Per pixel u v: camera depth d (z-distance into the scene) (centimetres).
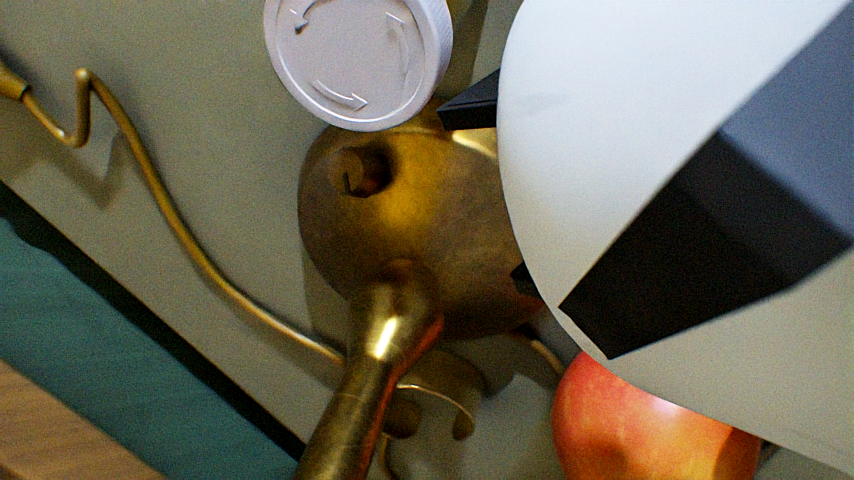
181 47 23.6
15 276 36.9
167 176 28.6
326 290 31.0
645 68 5.8
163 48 23.9
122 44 24.3
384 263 22.9
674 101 5.6
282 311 33.2
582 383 23.9
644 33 5.8
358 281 24.9
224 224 29.8
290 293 32.0
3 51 26.1
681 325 5.5
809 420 6.1
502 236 22.0
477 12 19.7
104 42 24.4
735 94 5.1
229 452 44.7
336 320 32.5
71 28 24.4
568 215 7.1
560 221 7.3
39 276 38.0
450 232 21.9
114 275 35.2
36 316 37.2
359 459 16.9
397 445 39.5
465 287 23.1
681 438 21.5
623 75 6.0
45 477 33.2
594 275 6.3
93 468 35.3
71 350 38.2
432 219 21.8
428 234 21.9
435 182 21.3
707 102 5.3
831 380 5.4
